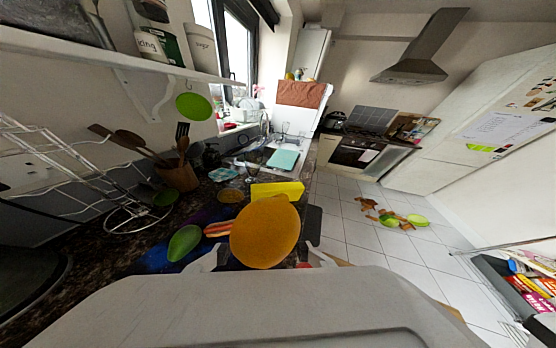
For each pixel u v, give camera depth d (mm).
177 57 329
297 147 1098
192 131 573
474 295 928
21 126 176
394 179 1862
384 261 1069
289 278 84
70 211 325
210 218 404
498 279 900
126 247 313
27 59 221
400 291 76
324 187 1902
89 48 169
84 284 251
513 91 1021
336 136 1811
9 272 196
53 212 302
